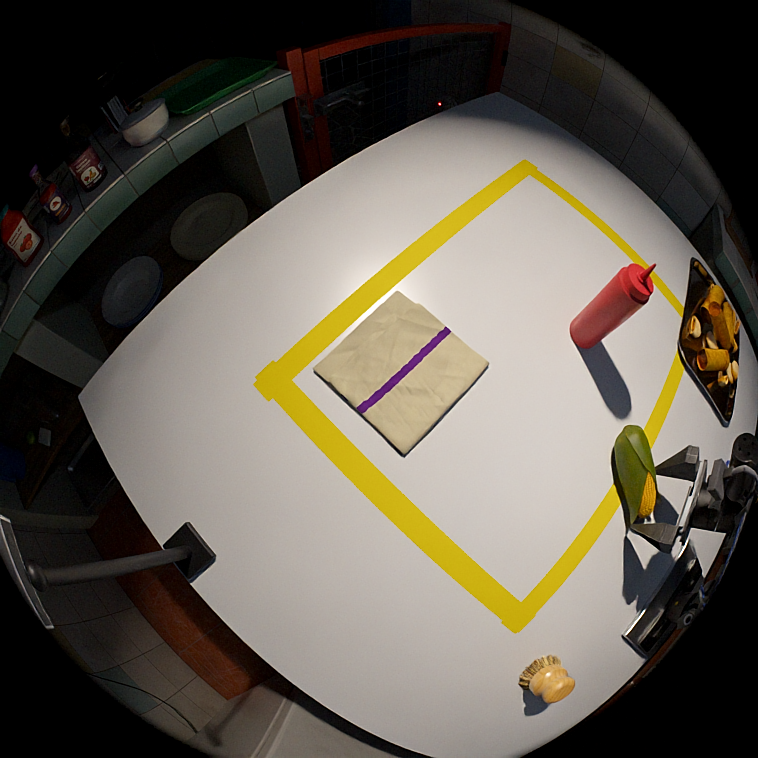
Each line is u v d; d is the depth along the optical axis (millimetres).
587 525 409
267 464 449
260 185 818
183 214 912
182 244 879
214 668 996
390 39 579
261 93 524
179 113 495
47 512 843
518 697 331
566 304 502
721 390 448
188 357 495
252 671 1001
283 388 477
